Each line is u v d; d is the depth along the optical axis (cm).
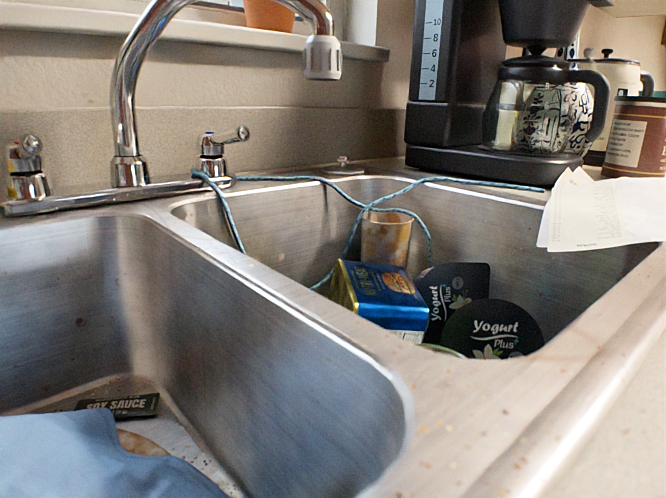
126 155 45.0
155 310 42.2
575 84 72.0
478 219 55.5
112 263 42.6
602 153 86.9
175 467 31.5
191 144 57.7
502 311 43.5
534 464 13.4
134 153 45.4
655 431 15.2
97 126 49.3
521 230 51.3
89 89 49.4
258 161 65.5
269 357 26.3
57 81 47.0
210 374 33.9
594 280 45.8
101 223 41.4
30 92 45.5
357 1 78.2
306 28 76.5
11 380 38.9
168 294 38.5
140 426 39.0
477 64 67.8
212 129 59.1
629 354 19.5
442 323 53.5
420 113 68.9
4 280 37.0
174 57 54.9
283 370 25.3
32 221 37.9
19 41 43.5
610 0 54.2
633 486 12.9
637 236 40.1
